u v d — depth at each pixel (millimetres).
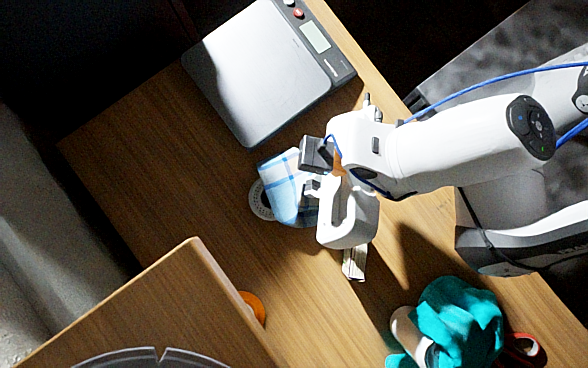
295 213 669
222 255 707
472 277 704
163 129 725
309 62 687
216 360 238
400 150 448
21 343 428
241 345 238
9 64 647
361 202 509
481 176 406
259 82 685
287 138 723
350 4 1625
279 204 683
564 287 1539
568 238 371
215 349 238
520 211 427
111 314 240
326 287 703
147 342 238
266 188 685
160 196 715
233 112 681
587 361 694
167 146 722
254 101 682
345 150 451
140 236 710
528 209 429
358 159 444
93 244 699
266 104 682
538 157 376
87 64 764
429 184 449
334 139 455
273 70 686
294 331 697
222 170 719
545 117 394
